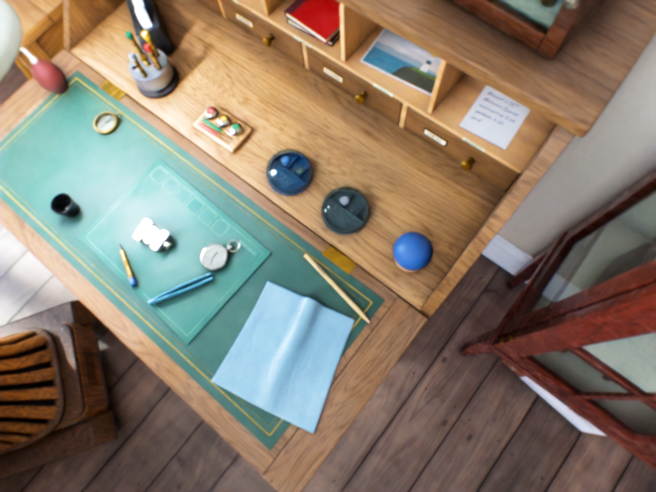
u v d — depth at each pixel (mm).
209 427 1408
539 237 1237
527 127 726
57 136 893
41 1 1019
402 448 1346
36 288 1606
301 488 657
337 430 679
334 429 679
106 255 799
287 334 726
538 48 506
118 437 1420
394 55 792
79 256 805
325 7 809
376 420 1378
